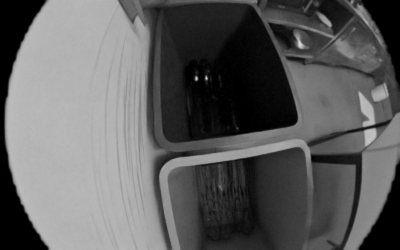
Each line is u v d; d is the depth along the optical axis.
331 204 0.853
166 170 0.312
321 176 0.920
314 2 0.467
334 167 0.930
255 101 0.616
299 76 1.106
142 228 0.249
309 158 0.315
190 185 0.593
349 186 0.874
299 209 0.321
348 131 0.766
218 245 0.558
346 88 1.103
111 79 0.233
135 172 0.292
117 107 0.253
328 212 0.837
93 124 0.175
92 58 0.169
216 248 0.535
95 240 0.107
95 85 0.183
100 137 0.190
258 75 0.547
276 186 0.475
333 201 0.858
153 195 0.367
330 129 1.004
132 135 0.309
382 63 0.569
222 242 0.579
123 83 0.283
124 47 0.282
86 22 0.133
